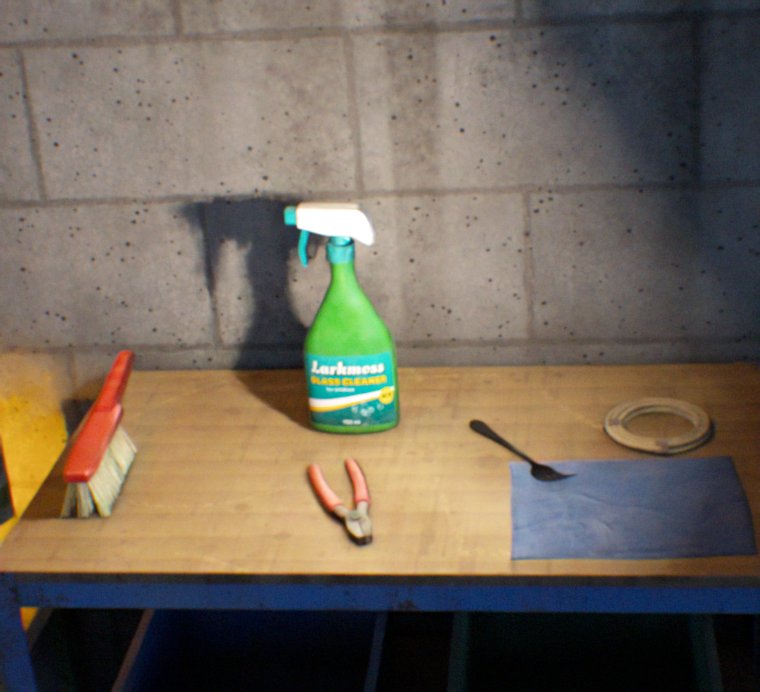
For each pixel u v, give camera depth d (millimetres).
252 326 1991
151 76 1871
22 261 1994
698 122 1812
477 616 2013
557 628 2017
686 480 1648
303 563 1554
